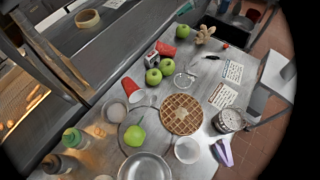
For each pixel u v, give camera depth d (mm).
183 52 729
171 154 485
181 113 528
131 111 586
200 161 461
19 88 680
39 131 506
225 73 636
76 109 592
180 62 697
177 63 695
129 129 475
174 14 847
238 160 1123
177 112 539
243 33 1179
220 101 568
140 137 464
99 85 609
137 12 564
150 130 538
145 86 643
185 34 731
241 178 1034
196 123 518
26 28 310
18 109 588
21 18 287
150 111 578
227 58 683
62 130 570
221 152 438
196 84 624
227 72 638
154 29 757
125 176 446
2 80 654
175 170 455
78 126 572
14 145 426
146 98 611
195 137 507
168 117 546
